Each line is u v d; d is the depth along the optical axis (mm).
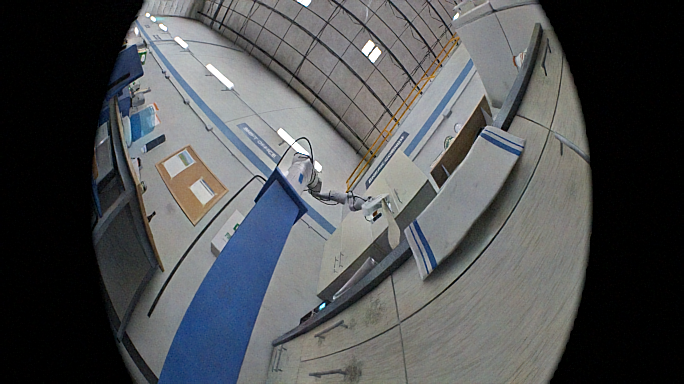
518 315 92
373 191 1672
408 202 1048
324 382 389
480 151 283
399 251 434
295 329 757
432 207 383
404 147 2132
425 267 311
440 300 265
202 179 1236
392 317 356
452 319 217
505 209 197
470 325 175
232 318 155
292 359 641
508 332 97
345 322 504
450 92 1560
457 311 216
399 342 293
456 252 286
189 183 1071
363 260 1300
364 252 1262
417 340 258
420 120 2045
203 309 122
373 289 482
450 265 286
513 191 185
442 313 244
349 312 518
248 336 161
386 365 280
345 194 1057
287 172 489
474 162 298
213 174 1389
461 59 1548
